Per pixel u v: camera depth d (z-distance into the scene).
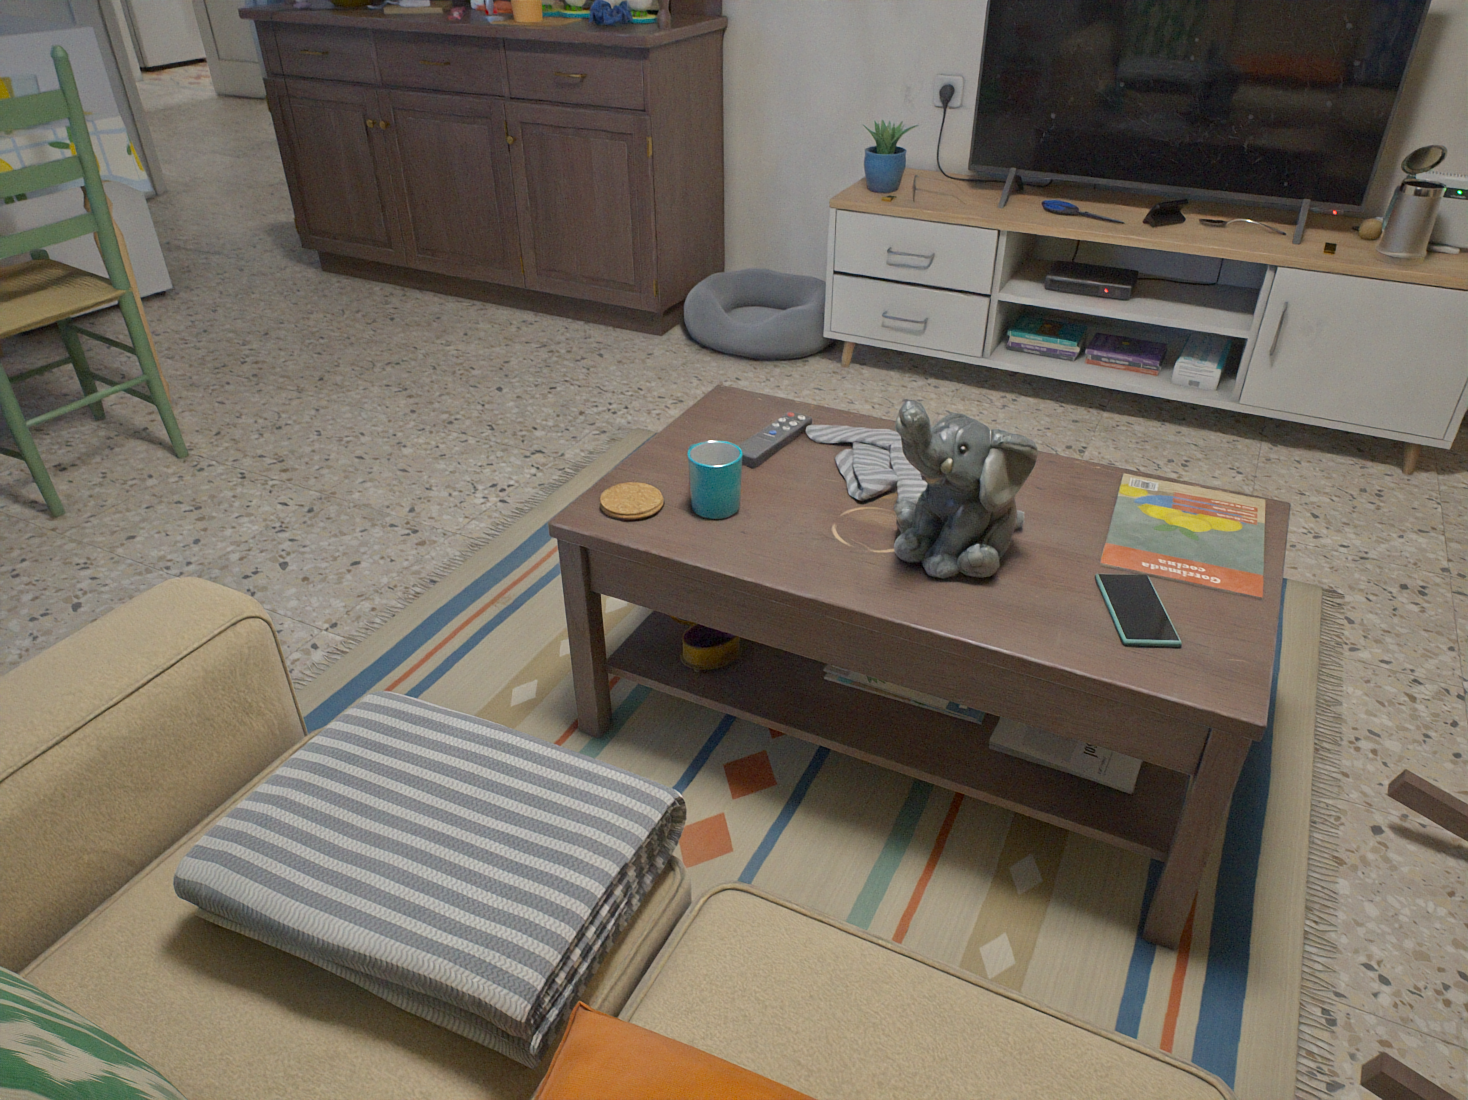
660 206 3.103
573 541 1.565
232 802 1.132
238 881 0.914
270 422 2.834
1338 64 2.363
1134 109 2.592
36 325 2.294
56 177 2.218
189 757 1.091
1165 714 1.248
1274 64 2.417
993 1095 0.838
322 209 3.664
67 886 0.997
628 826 0.964
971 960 1.429
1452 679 1.925
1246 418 2.832
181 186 4.933
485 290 3.576
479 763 1.025
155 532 2.368
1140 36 2.509
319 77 3.406
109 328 3.416
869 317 2.969
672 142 3.075
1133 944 1.449
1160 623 1.339
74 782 0.979
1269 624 1.352
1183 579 1.429
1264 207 2.769
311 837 0.952
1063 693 1.325
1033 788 1.508
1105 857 1.576
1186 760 1.291
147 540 2.340
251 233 4.296
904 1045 0.874
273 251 4.094
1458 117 2.492
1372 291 2.374
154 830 1.072
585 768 1.022
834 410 1.887
